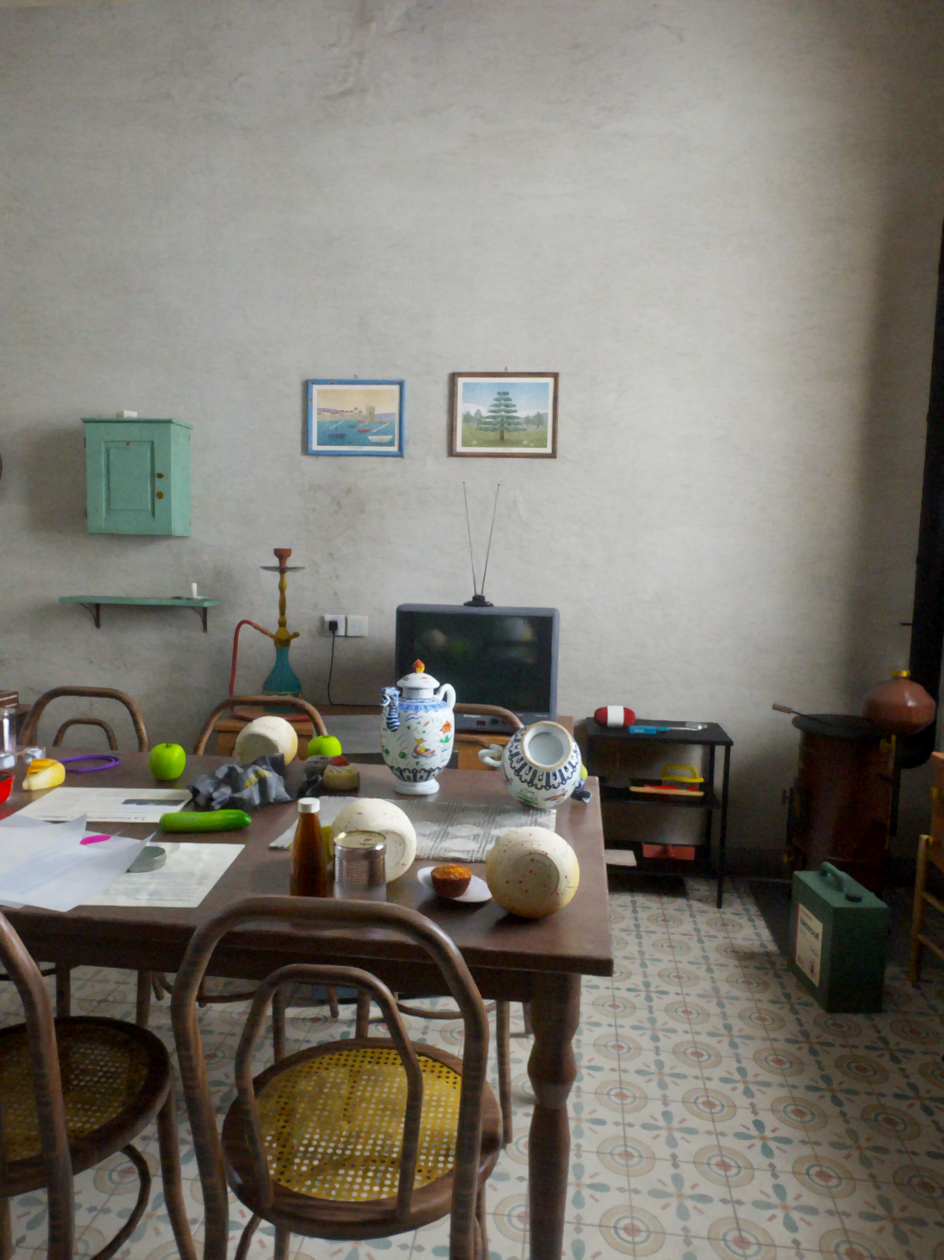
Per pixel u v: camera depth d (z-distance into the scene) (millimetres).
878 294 3175
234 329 3471
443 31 3266
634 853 3314
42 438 3611
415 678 1777
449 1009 2381
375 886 1164
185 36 3381
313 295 3420
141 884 1282
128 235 3485
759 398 3260
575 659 3437
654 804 3099
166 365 3518
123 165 3459
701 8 3152
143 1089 1275
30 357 3583
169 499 3395
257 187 3405
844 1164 1809
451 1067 1349
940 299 2816
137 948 1234
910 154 3117
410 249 3359
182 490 3481
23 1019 2278
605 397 3326
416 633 3008
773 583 3319
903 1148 1863
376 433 3439
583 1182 1739
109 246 3498
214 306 3471
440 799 1760
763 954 2757
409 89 3301
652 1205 1682
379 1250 1558
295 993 2445
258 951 1213
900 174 3128
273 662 3587
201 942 961
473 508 3427
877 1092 2057
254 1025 983
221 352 3486
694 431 3299
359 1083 1310
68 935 1245
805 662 3334
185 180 3436
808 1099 2024
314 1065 1350
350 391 3434
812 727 2915
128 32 3406
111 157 3462
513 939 1133
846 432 3235
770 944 2830
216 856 1405
